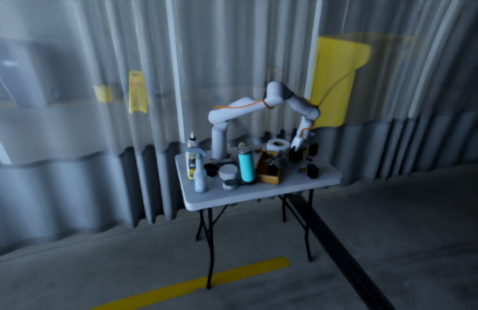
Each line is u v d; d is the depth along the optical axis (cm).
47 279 196.7
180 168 177.2
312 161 188.6
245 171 154.8
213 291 188.2
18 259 211.6
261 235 231.8
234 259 210.6
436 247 228.2
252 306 180.1
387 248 224.6
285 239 228.8
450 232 243.3
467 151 318.2
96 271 200.7
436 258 219.0
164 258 210.3
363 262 212.1
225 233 232.8
